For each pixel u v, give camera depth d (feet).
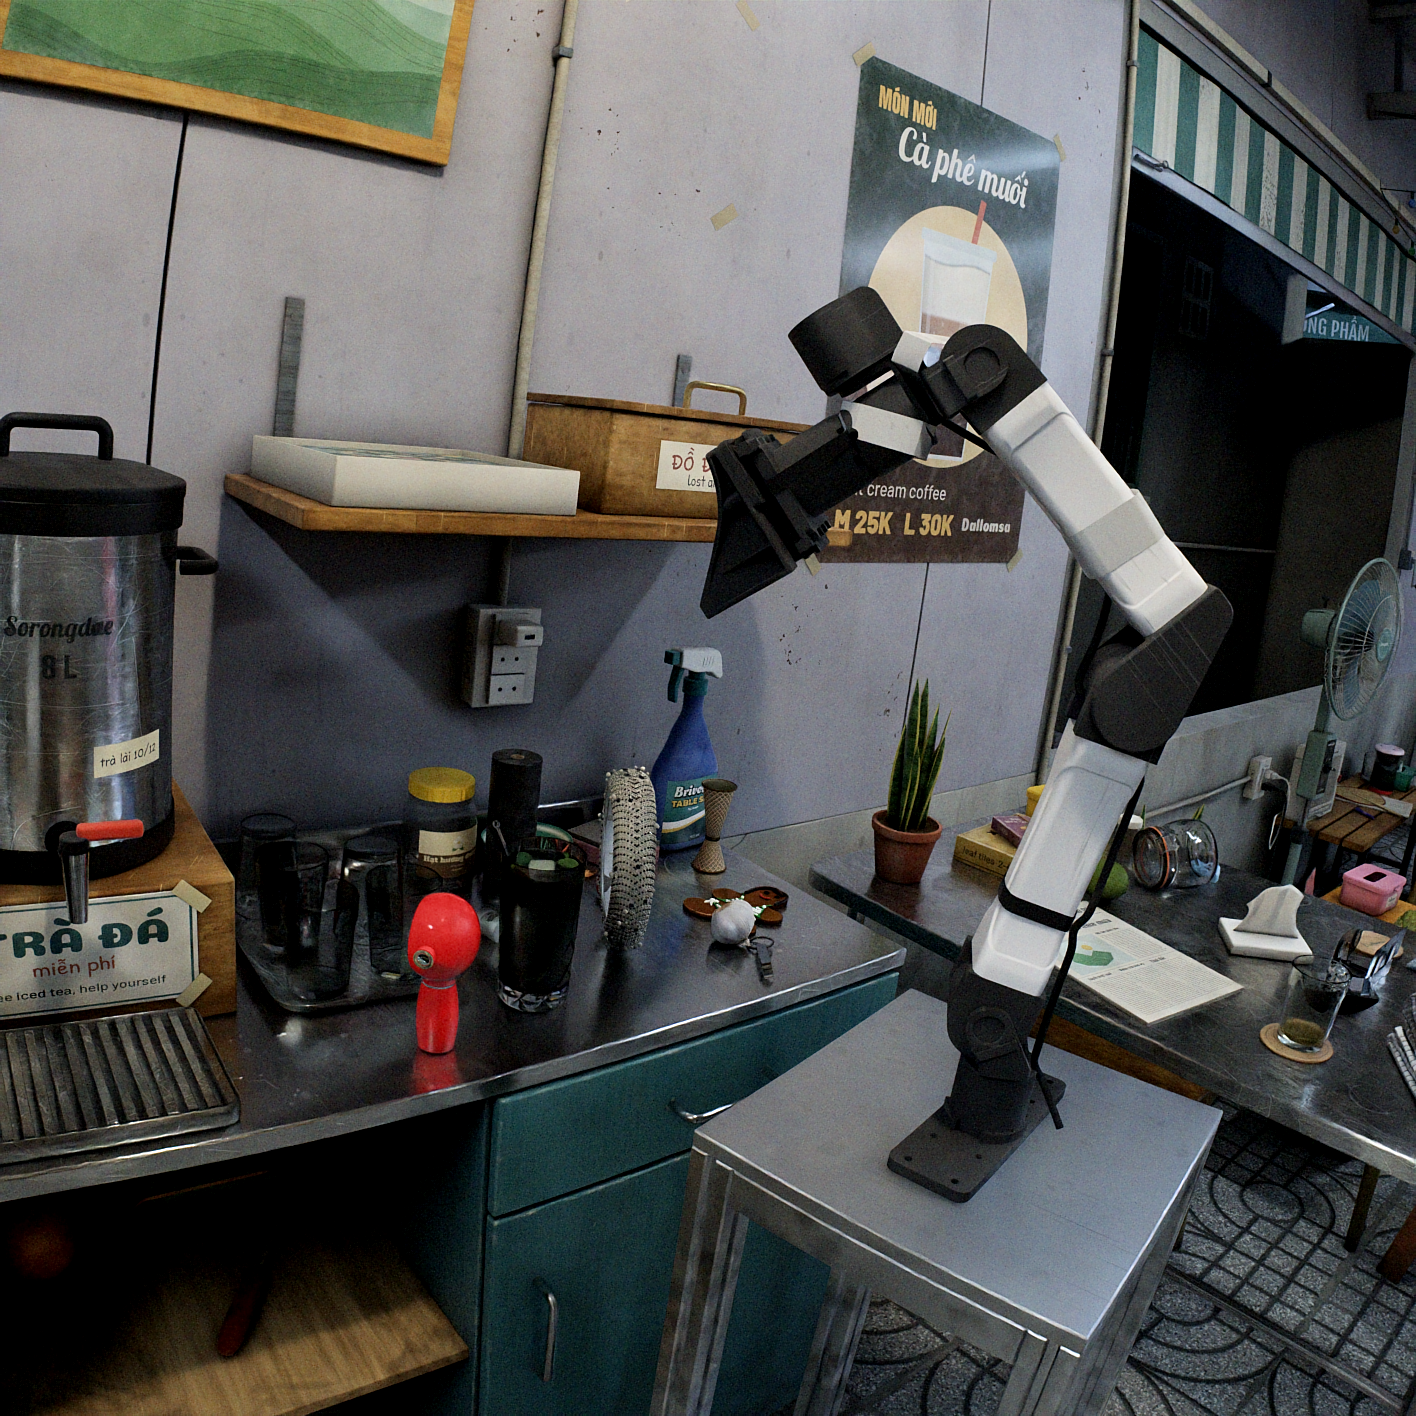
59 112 2.913
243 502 3.531
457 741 4.211
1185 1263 5.194
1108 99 6.244
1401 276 10.565
